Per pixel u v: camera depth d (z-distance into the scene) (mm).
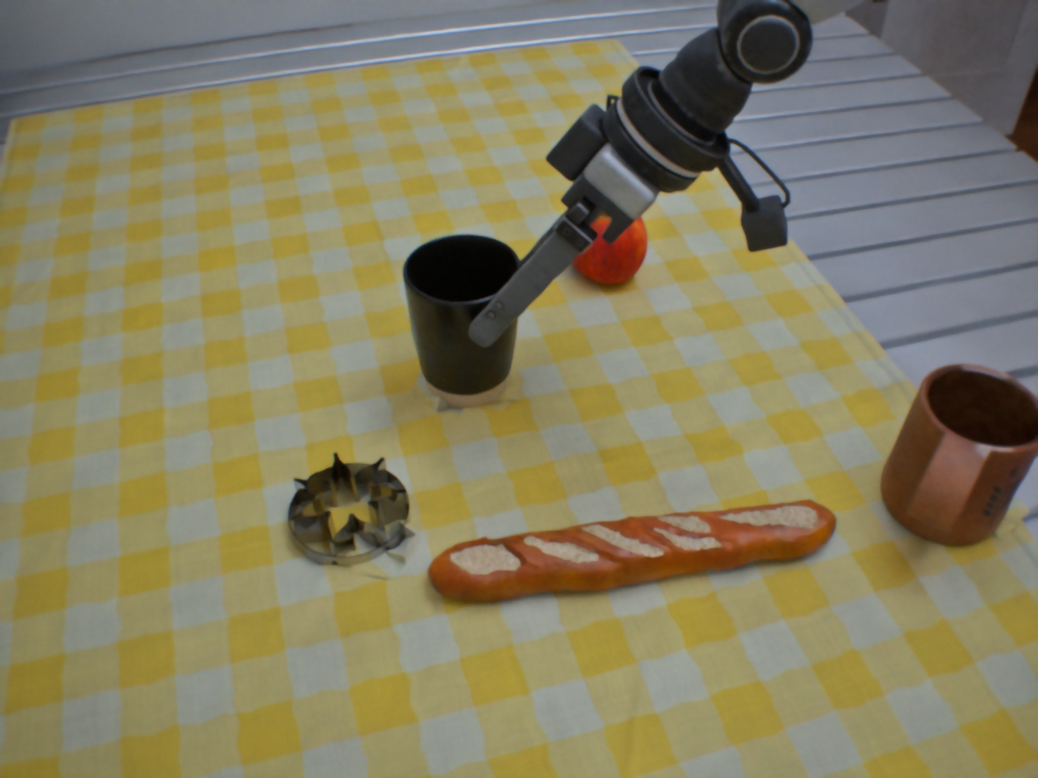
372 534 560
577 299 747
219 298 741
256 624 530
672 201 855
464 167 889
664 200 856
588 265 737
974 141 962
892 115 996
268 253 785
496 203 845
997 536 583
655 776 471
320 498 565
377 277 763
